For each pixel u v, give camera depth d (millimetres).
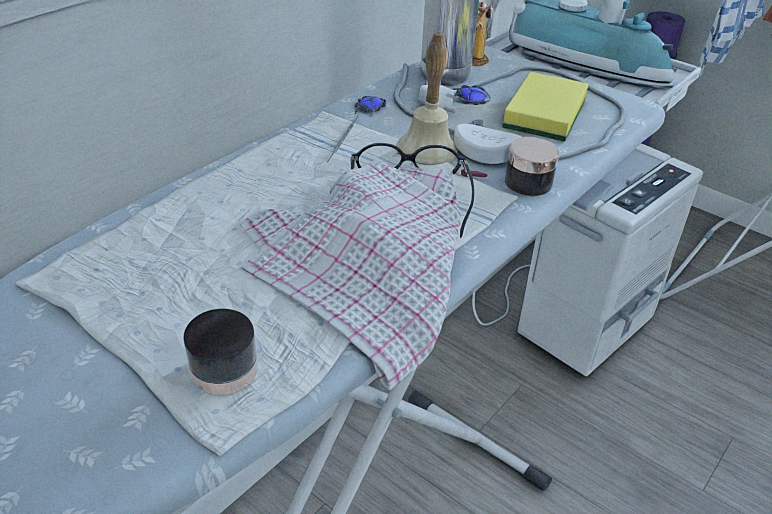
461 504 1597
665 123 2468
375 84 1129
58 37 849
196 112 1060
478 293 2144
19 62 825
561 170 947
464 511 1584
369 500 1599
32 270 764
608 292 1686
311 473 1195
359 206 795
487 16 1161
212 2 998
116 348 677
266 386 647
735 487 1646
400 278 733
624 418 1795
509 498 1612
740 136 2323
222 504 1556
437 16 1063
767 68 2175
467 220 850
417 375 1888
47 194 926
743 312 2109
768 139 2271
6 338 686
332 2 1182
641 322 1984
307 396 643
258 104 1151
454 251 777
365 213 784
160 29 952
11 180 879
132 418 618
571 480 1652
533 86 1075
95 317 706
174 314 716
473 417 1786
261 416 620
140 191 1042
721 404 1837
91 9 866
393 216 790
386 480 1640
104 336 687
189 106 1045
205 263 776
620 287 1704
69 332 695
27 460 582
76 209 970
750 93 2241
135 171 1020
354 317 707
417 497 1608
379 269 743
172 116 1029
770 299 2157
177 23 969
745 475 1672
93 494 560
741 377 1910
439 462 1681
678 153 2488
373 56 1325
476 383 1872
